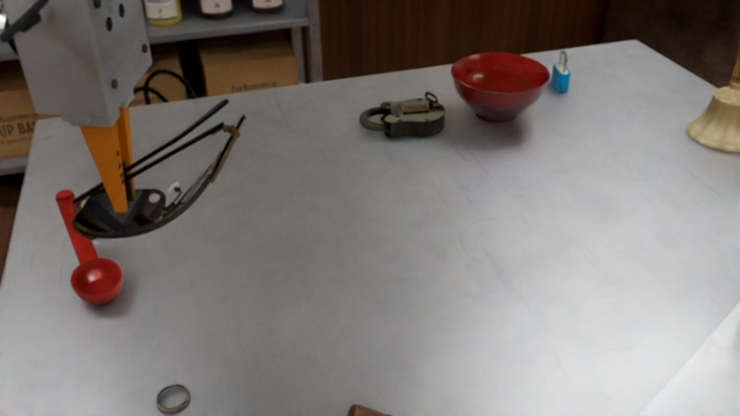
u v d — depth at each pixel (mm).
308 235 689
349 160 807
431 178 772
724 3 2174
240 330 582
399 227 698
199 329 583
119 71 422
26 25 357
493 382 532
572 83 970
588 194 742
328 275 638
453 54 2798
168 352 562
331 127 874
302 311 599
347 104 926
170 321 592
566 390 524
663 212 713
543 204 727
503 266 645
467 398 520
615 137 843
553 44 2906
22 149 2187
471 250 666
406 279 632
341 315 595
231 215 719
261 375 541
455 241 678
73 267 653
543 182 762
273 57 2270
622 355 553
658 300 604
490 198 738
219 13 2145
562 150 819
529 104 842
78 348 567
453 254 661
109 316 598
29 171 797
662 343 563
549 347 561
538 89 828
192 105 931
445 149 825
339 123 882
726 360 534
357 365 548
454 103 924
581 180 765
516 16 2785
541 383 530
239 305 607
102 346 569
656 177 767
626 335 571
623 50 1065
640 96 934
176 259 661
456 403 516
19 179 2393
